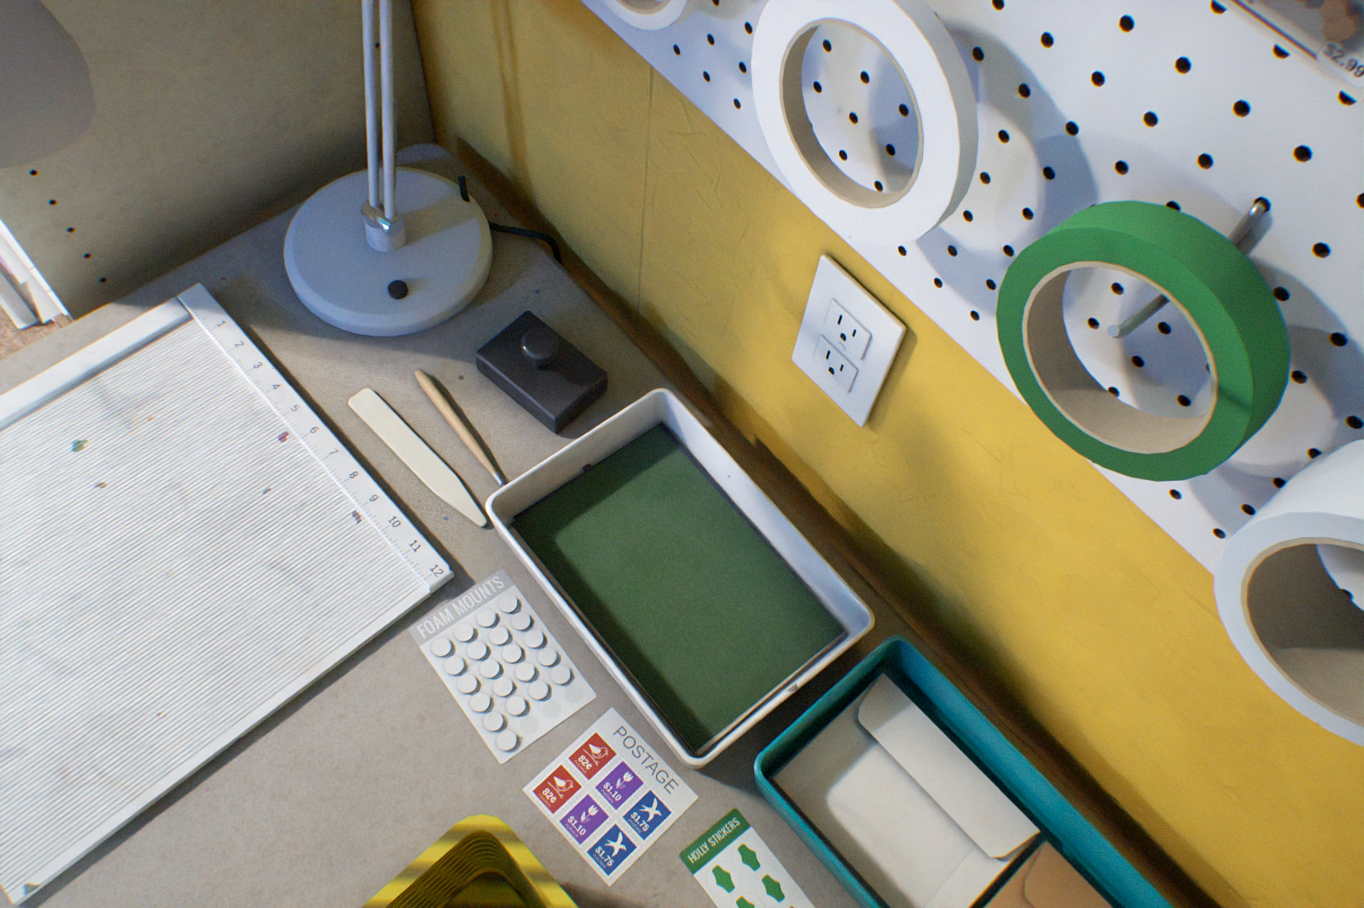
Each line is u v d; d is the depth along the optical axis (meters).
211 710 0.744
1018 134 0.461
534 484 0.822
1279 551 0.410
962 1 0.444
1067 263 0.416
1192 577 0.576
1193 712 0.643
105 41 0.769
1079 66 0.418
